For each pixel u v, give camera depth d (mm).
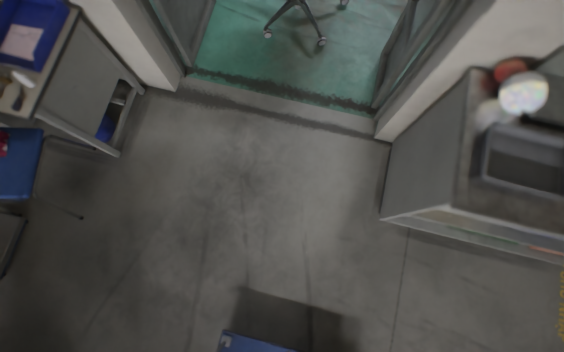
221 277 1839
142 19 1563
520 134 1050
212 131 2053
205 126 2061
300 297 1811
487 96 1101
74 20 1384
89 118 1652
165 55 1870
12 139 1570
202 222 1914
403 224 1805
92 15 1462
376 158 2004
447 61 1162
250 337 1633
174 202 1944
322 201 1941
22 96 1296
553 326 1768
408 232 1894
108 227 1910
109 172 1991
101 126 1881
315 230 1900
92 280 1838
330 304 1801
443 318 1781
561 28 907
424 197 1278
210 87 2127
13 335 1771
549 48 987
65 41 1362
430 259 1857
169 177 1982
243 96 2110
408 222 1808
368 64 2162
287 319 1784
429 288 1819
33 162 1549
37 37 1355
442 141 1238
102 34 1611
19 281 1839
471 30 996
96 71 1619
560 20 883
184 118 2075
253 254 1869
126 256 1869
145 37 1625
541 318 1778
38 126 2067
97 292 1823
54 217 1926
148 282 1834
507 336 1758
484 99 1098
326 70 2153
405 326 1772
